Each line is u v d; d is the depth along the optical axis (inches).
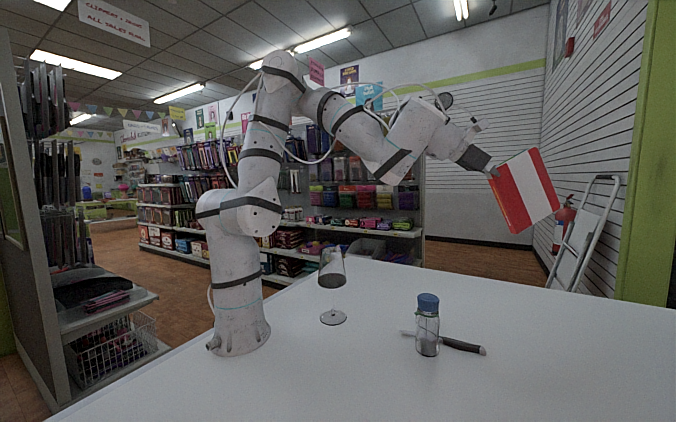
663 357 23.09
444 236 177.40
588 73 76.25
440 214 177.05
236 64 199.49
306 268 99.50
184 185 144.88
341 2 131.43
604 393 19.44
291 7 134.54
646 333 26.57
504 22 146.11
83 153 417.61
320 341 26.36
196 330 78.43
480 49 153.63
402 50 177.30
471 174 164.11
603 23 67.17
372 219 85.97
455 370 22.05
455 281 40.67
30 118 42.84
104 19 97.77
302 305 33.96
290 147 101.50
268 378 21.59
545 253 119.82
